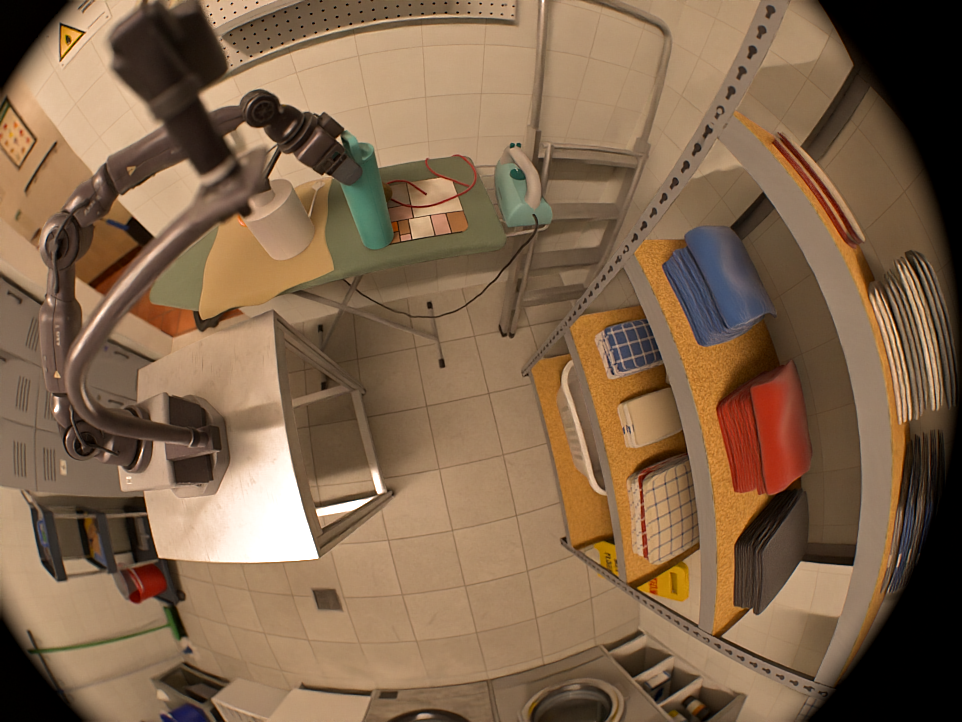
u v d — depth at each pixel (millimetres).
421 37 402
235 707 460
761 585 189
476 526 1185
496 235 610
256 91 209
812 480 267
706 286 368
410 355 1450
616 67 464
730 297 322
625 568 601
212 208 130
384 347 1466
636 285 498
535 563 1112
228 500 466
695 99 389
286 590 1046
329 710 608
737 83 121
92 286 1726
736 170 388
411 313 1524
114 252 1599
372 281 1341
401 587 1084
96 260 1510
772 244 364
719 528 305
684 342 419
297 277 582
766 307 290
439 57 461
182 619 858
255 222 472
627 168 758
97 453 223
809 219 121
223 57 84
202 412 470
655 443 718
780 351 399
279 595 1032
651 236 811
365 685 847
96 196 131
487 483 1249
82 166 694
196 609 915
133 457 292
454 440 1316
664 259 477
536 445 1300
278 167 654
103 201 143
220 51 78
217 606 952
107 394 910
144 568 793
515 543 1151
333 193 671
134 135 318
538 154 662
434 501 1226
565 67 490
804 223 130
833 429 228
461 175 681
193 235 142
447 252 602
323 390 1255
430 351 1456
